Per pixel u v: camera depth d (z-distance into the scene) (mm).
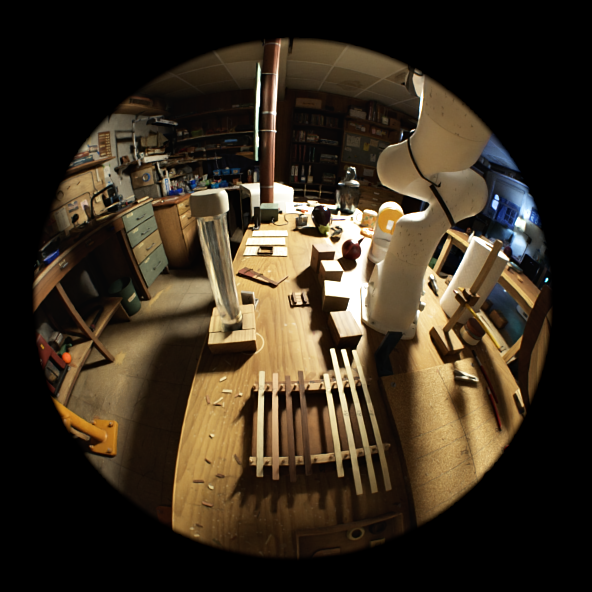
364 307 456
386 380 297
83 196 927
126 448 624
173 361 1131
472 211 254
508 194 2072
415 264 374
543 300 100
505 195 2168
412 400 264
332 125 2217
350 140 2485
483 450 162
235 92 1852
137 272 1370
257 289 503
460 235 1444
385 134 2367
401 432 225
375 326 408
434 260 2060
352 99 1993
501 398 243
